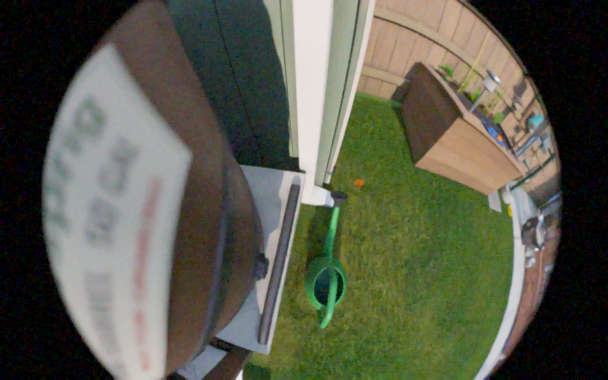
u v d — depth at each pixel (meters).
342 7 0.122
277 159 0.682
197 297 0.091
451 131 0.580
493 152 0.488
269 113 0.437
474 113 0.553
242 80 0.324
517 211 0.802
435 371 0.363
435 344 0.507
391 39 0.637
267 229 0.467
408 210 0.875
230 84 0.336
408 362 0.481
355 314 0.676
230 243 0.146
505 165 0.478
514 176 0.467
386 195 0.911
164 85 0.053
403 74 0.904
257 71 0.298
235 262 0.171
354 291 0.725
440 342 0.503
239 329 0.354
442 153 0.755
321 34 0.148
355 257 0.790
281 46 0.230
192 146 0.092
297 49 0.181
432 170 0.944
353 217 0.867
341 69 0.267
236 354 0.321
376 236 0.826
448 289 0.664
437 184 0.940
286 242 0.427
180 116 0.076
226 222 0.141
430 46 0.520
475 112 0.558
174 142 0.067
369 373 0.500
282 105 0.402
